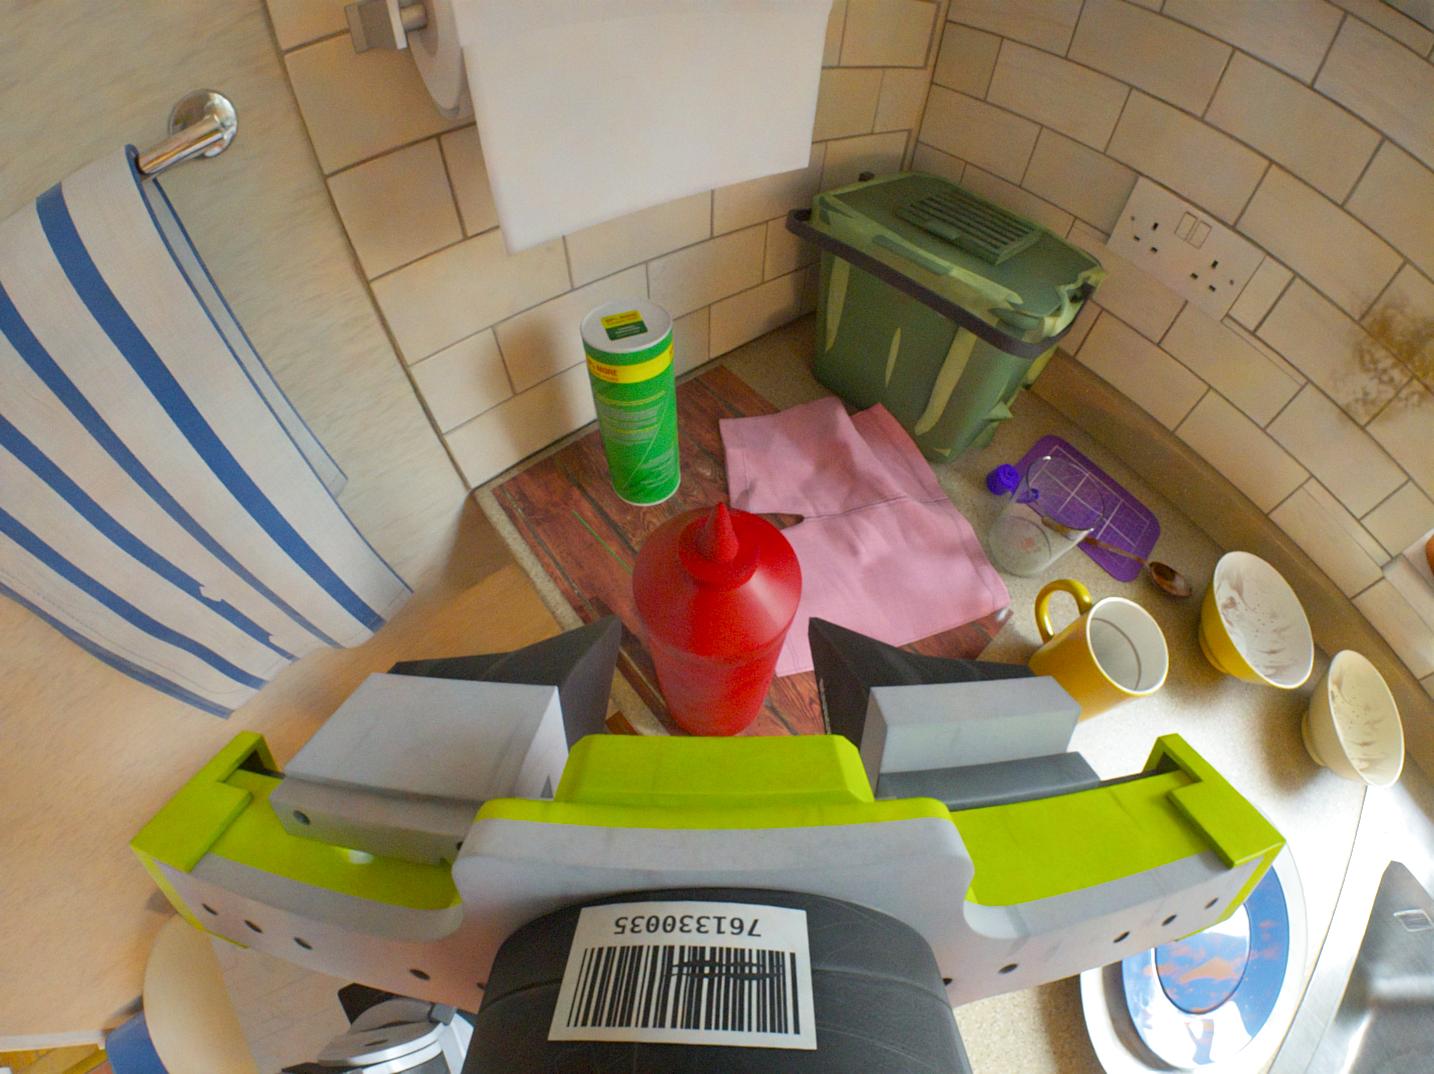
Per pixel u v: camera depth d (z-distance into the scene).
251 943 0.051
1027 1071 0.246
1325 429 0.370
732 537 0.213
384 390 0.361
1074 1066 0.244
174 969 0.365
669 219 0.430
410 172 0.263
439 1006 0.182
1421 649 0.338
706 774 0.054
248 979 0.226
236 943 0.052
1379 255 0.255
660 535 0.247
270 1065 0.194
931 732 0.080
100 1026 0.424
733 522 0.230
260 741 0.075
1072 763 0.082
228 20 0.134
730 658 0.226
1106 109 0.384
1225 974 0.255
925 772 0.082
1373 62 0.172
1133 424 0.540
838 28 0.374
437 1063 0.148
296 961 0.052
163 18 0.109
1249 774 0.364
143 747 0.339
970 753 0.083
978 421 0.487
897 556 0.470
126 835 0.358
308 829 0.056
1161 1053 0.222
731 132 0.276
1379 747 0.326
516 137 0.202
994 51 0.426
